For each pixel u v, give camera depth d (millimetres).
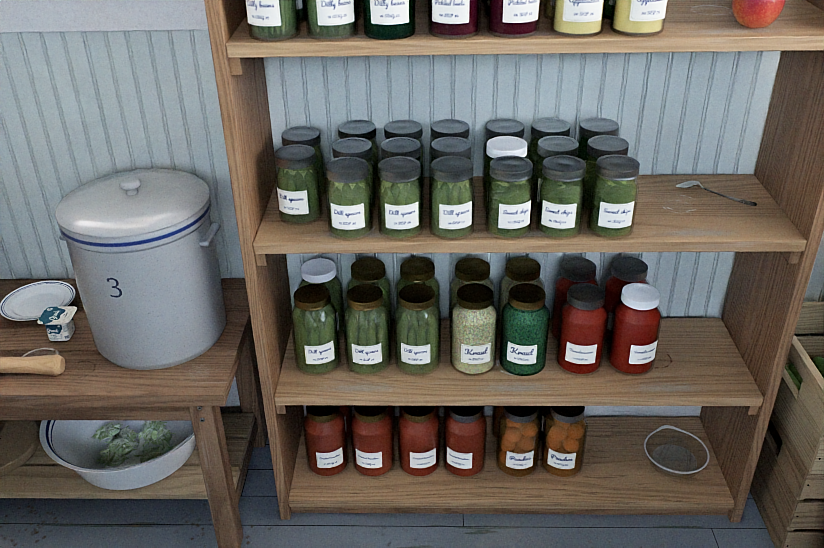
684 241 1394
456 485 1781
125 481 1658
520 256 1763
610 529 1744
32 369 1497
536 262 1684
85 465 1767
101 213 1405
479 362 1623
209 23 1216
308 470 1828
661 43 1216
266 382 1580
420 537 1737
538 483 1781
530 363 1620
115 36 1532
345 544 1725
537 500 1739
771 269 1534
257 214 1461
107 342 1501
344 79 1565
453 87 1567
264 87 1526
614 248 1404
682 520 1761
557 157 1393
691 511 1766
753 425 1623
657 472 1801
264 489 1862
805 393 1549
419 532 1748
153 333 1474
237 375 1859
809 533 1632
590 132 1493
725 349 1703
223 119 1296
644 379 1625
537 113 1591
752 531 1732
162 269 1419
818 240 1383
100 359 1554
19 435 1823
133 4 1484
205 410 1506
